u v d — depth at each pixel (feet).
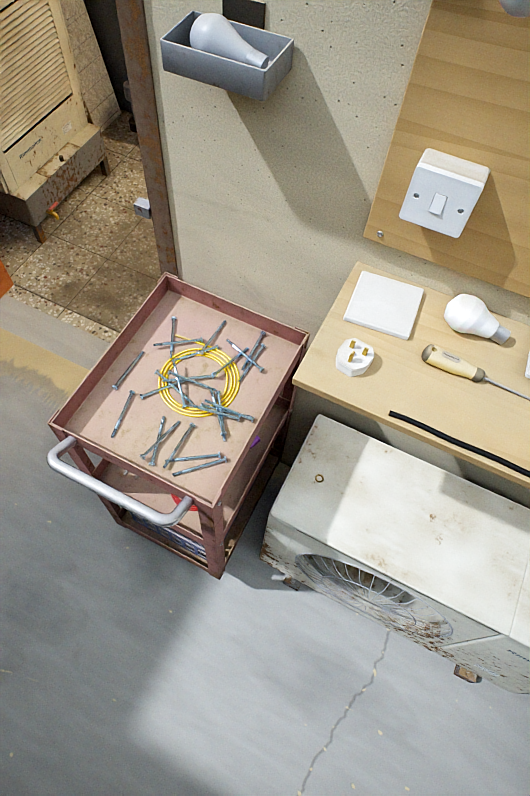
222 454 3.340
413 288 2.893
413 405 2.583
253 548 5.549
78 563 5.462
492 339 2.738
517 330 2.810
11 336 6.837
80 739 4.714
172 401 3.524
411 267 2.898
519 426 2.533
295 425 5.095
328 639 5.136
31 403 6.364
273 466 5.373
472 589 3.692
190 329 3.816
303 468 4.116
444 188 2.218
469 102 2.039
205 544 3.937
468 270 2.664
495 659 4.156
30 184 7.077
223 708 4.844
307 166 2.700
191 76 2.260
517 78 1.903
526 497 4.171
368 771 4.621
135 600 5.292
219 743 4.710
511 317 2.844
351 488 4.042
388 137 2.374
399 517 3.937
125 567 5.446
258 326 3.807
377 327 2.770
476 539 3.863
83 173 7.762
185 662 5.027
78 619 5.201
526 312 2.771
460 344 2.762
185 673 4.981
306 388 2.667
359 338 2.775
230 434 3.409
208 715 4.815
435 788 4.579
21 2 5.962
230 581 5.388
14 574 5.402
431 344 2.649
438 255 2.678
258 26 2.238
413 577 3.729
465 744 4.728
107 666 5.003
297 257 3.252
